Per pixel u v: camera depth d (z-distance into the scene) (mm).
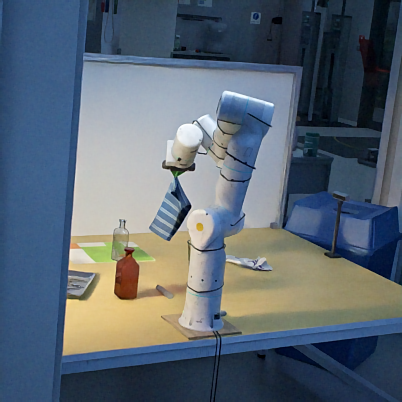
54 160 898
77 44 887
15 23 846
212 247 2975
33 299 926
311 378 4517
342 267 3998
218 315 3064
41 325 937
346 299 3555
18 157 880
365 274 3927
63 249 936
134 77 4006
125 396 4102
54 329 945
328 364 4186
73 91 898
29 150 883
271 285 3635
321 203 4759
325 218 4515
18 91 863
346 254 4469
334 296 3577
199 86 4180
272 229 4551
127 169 4104
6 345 924
